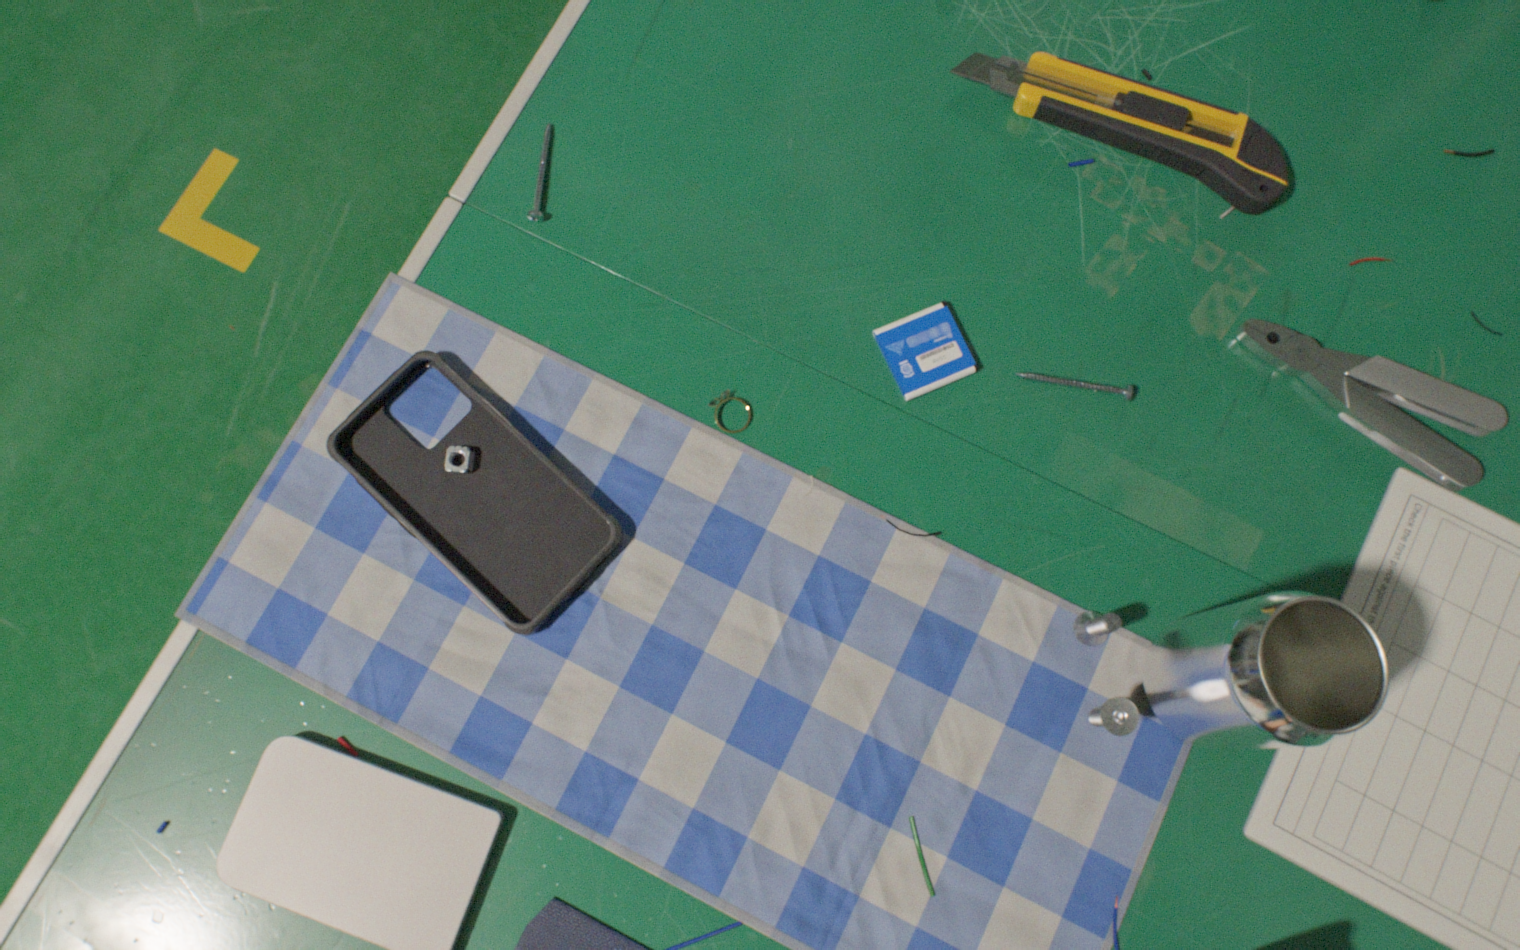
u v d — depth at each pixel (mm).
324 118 1526
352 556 568
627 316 601
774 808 537
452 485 573
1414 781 539
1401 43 640
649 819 536
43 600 1365
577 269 607
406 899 518
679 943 524
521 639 557
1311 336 597
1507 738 544
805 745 544
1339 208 615
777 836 534
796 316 600
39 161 1511
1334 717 478
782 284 605
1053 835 534
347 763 533
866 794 539
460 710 549
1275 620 516
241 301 1460
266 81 1540
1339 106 631
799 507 573
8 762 1318
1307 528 571
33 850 1293
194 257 1476
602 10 647
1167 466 580
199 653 557
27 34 1559
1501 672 551
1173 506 574
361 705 549
